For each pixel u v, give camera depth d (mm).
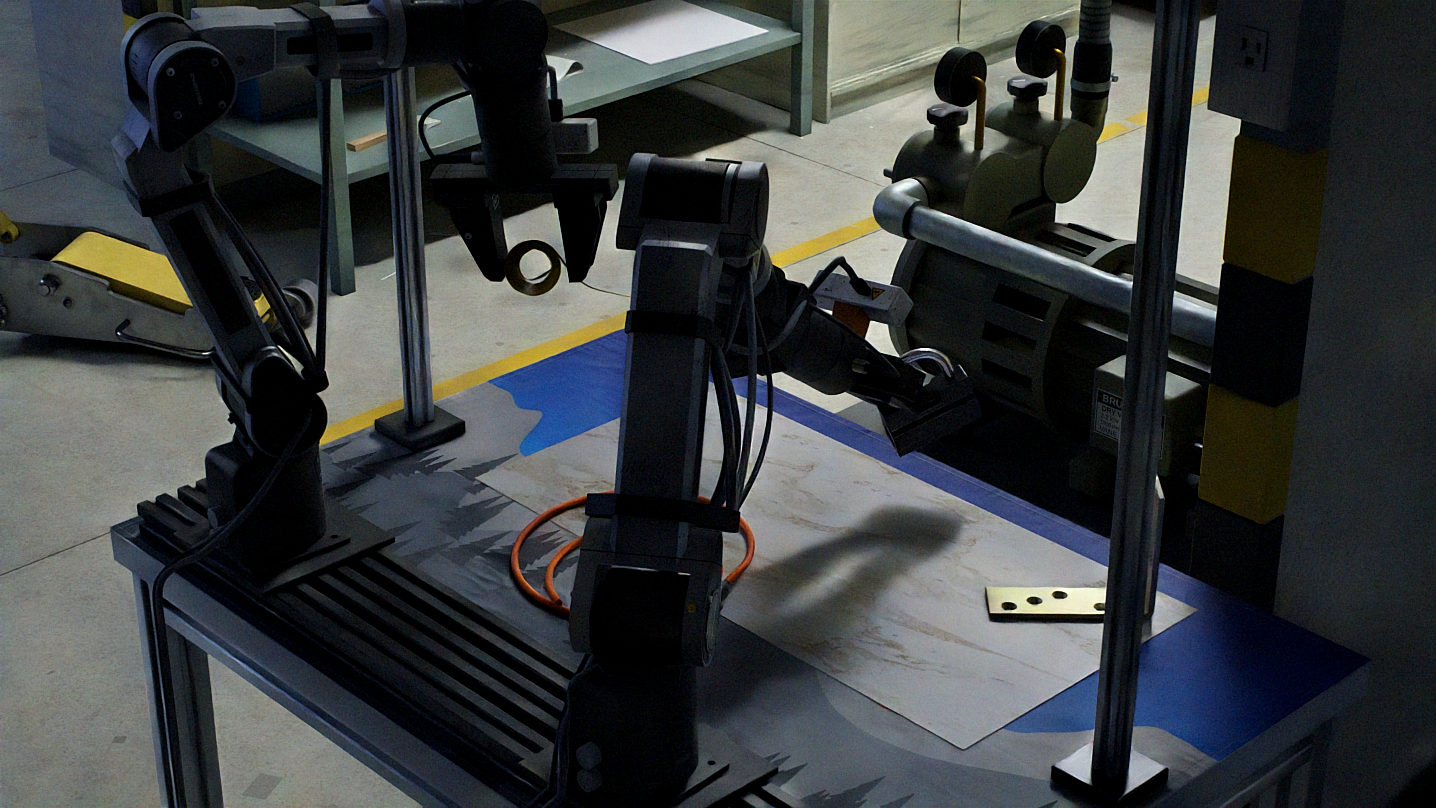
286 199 4653
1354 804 2347
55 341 4083
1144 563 1644
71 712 3091
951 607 1938
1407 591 2272
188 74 1727
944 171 2554
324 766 2985
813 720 1797
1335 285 1983
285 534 1933
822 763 1748
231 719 3076
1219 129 4993
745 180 1636
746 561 1990
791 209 4606
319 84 4083
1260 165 1908
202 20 1757
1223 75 1860
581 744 1639
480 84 1876
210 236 1808
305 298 4109
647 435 1608
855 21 5019
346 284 4243
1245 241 1942
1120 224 4538
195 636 2022
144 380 3949
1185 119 1500
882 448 2183
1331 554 2137
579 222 1939
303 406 1879
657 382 1605
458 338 4092
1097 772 1717
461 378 3953
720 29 4870
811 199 4651
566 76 4612
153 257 4083
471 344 4071
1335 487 2100
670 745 1641
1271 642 1892
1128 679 1687
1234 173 1929
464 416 2241
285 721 3072
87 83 4658
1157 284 1541
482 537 2040
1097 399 2454
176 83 1726
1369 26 1885
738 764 1684
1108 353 2499
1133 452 1606
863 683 1839
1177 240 1539
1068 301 2520
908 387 1955
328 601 1890
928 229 2470
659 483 1607
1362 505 2148
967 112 2571
